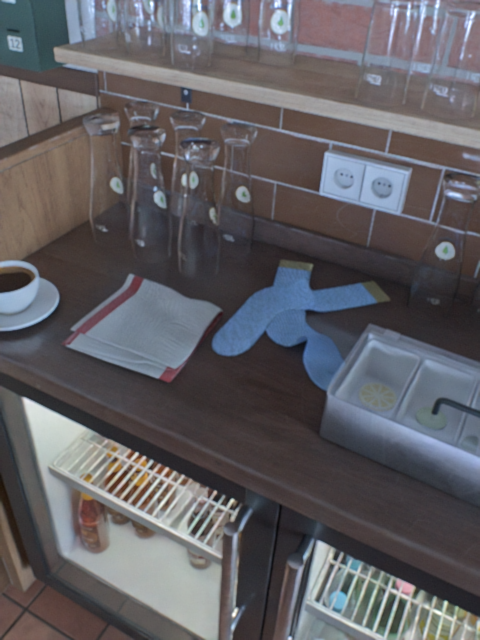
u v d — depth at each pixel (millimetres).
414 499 716
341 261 1144
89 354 897
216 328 971
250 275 1107
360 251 1112
